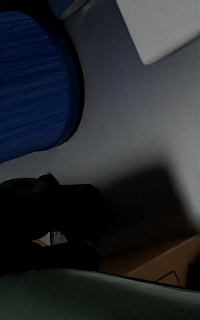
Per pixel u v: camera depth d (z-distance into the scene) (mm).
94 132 798
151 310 88
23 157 922
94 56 760
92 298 93
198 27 600
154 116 719
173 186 728
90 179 829
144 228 782
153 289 93
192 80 667
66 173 861
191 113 680
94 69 767
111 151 786
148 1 632
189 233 731
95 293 93
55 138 808
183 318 86
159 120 715
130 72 726
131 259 732
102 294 93
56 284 97
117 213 810
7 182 170
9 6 847
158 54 643
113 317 89
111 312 90
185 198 721
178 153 709
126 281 96
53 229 167
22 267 163
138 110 734
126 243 814
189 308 87
